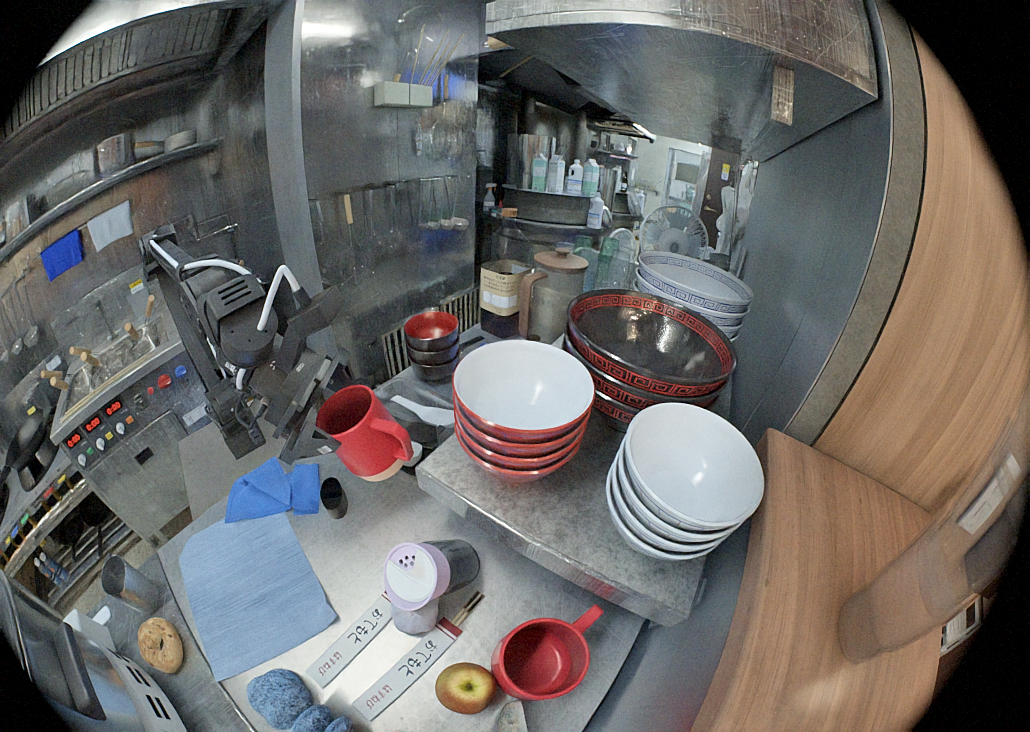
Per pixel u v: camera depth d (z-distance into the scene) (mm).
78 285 661
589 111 3861
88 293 728
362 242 1423
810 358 218
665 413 270
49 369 576
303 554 366
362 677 252
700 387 273
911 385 126
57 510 397
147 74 441
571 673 243
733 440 242
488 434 273
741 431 368
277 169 890
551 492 329
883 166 84
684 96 318
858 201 135
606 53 233
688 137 666
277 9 467
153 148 732
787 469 197
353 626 298
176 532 984
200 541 341
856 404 175
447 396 641
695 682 139
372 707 221
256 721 167
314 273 1065
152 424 777
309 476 462
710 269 514
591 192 2280
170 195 943
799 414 219
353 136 1108
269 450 707
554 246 2427
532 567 381
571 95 3111
